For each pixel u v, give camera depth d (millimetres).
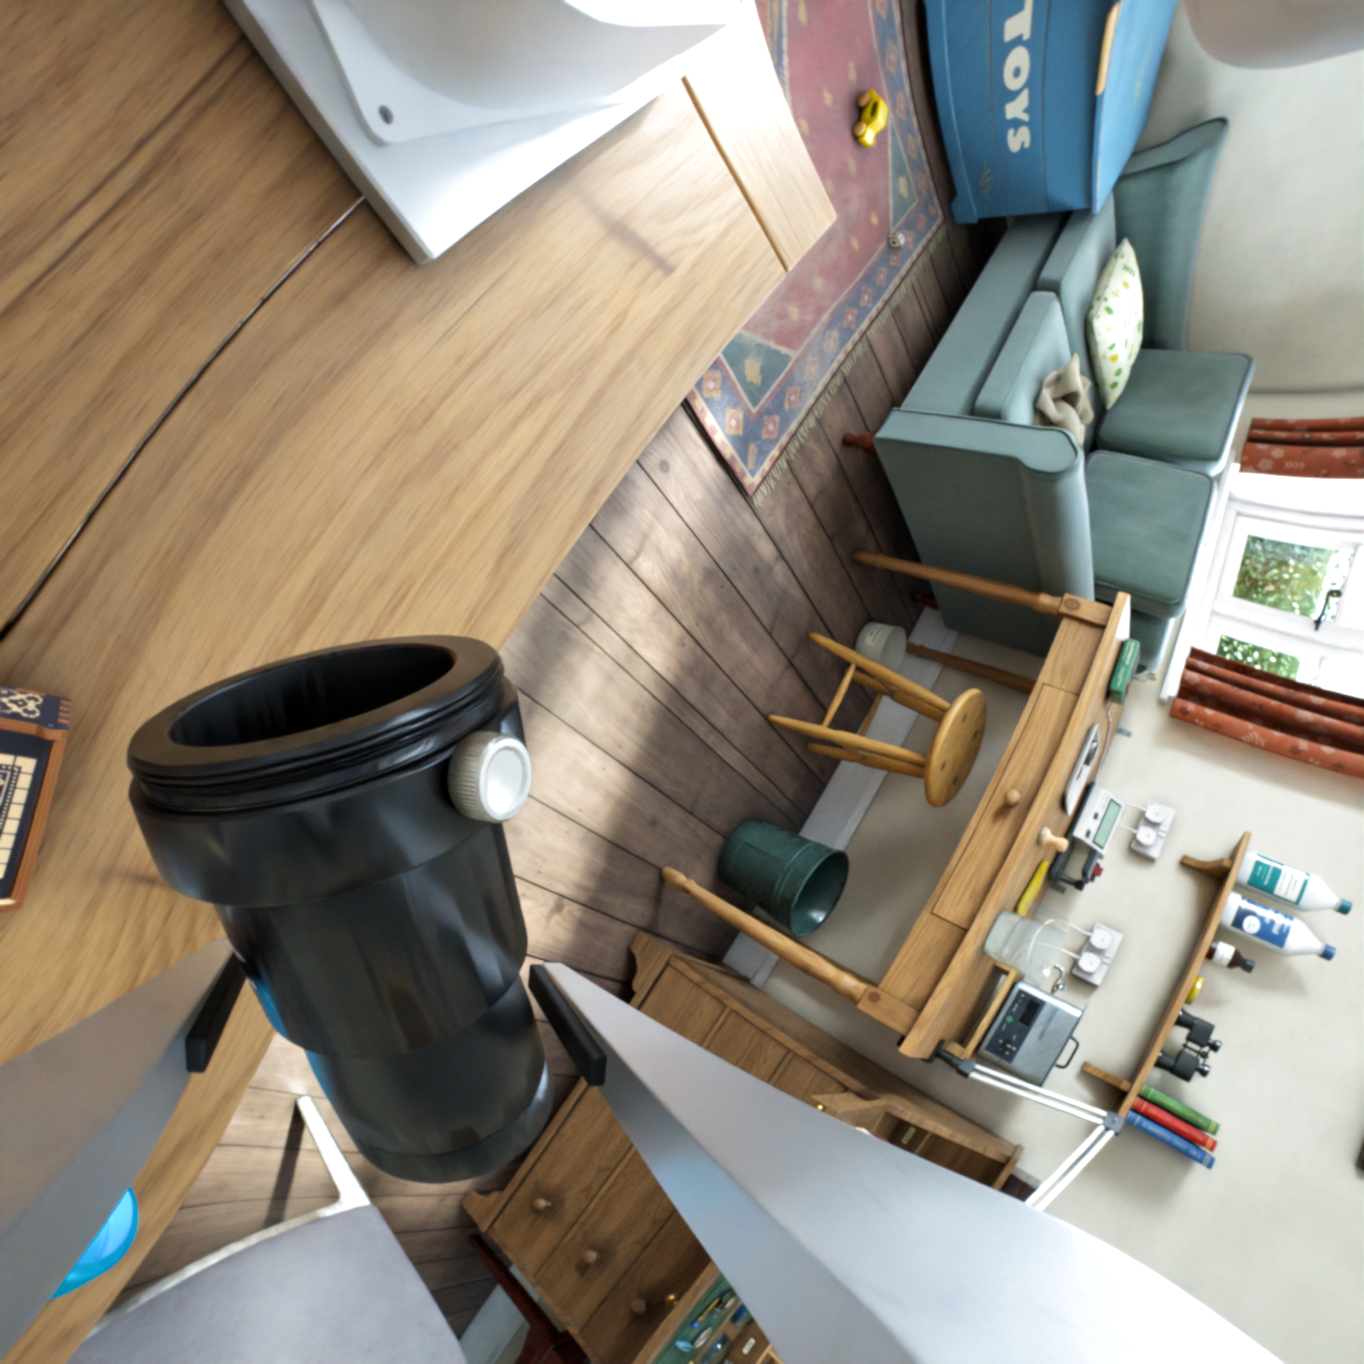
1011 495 1411
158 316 171
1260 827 1454
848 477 1742
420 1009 64
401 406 245
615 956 1705
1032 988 1427
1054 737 1364
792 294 1367
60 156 151
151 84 157
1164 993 1425
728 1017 1519
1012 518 1480
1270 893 1306
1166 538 1586
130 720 206
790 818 2087
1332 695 1421
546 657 1265
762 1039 1456
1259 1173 1164
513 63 170
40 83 147
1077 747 1347
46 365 158
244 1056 276
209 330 183
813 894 1907
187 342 179
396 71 176
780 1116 58
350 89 171
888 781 2107
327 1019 60
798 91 1157
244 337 191
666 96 262
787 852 1765
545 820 1394
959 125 1468
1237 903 1335
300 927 56
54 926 202
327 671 81
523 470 295
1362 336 1670
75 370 162
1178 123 1507
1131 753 1742
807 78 1160
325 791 51
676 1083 64
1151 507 1645
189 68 161
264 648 239
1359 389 1771
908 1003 1283
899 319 1683
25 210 149
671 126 270
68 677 186
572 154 232
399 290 224
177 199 165
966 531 1638
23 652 174
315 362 213
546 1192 1507
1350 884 1291
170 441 187
